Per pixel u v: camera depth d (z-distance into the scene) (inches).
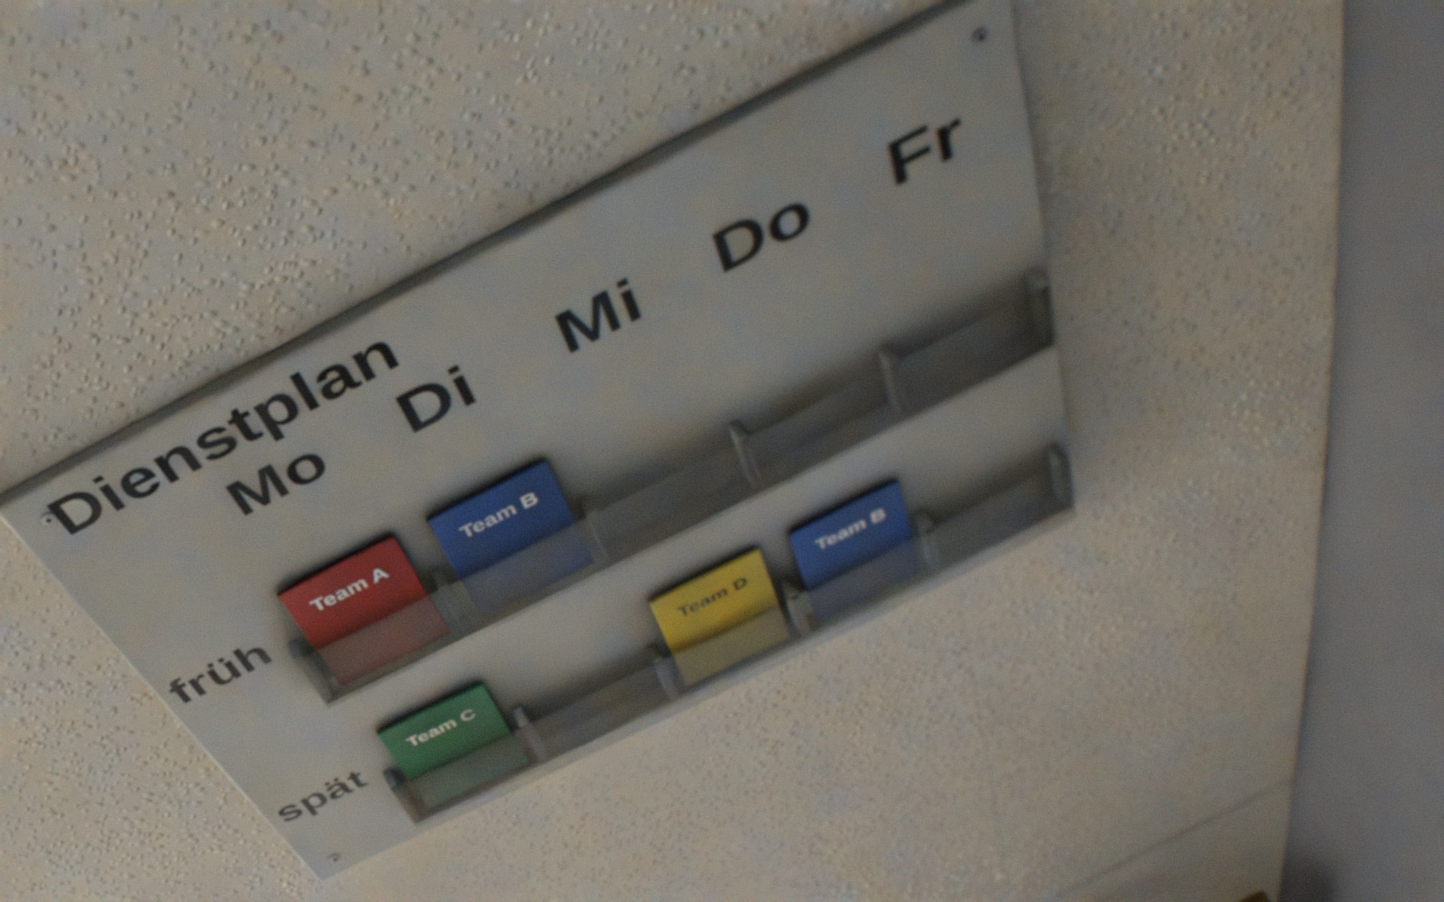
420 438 33.43
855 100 29.51
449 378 32.46
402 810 42.28
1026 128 30.64
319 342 31.27
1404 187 31.15
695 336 32.87
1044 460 37.60
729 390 34.09
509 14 27.64
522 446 34.11
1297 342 37.17
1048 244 33.50
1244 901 55.51
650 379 33.46
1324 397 38.82
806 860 49.13
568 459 34.62
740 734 43.73
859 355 34.08
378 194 29.74
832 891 50.83
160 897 43.81
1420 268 31.95
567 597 37.70
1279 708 49.10
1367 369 36.14
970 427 36.30
